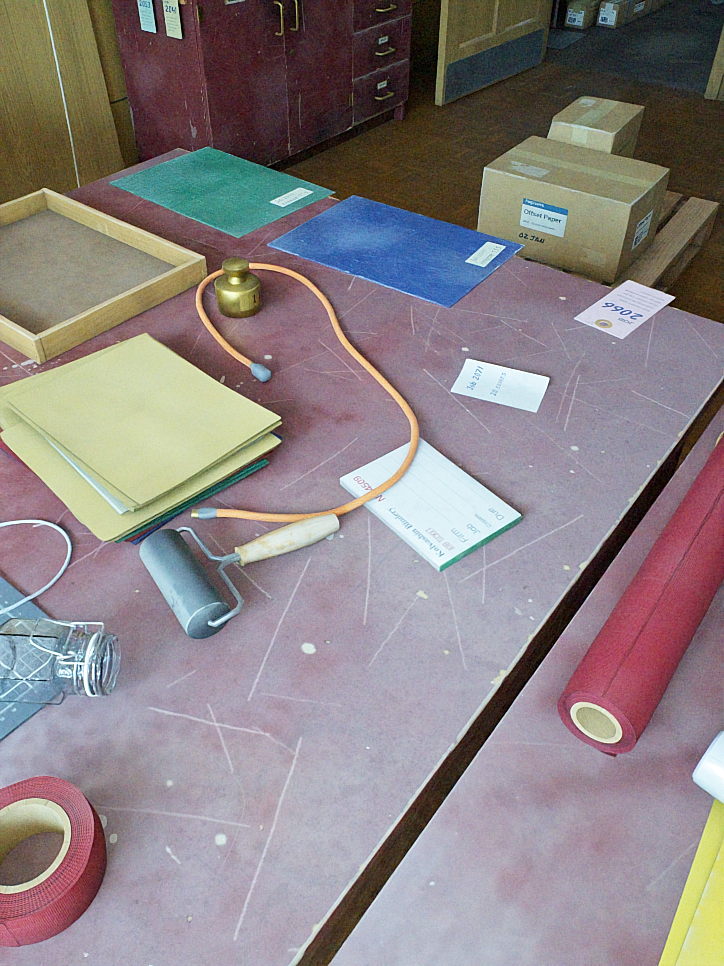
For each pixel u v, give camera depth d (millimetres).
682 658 642
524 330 1036
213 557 708
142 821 562
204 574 684
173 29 2713
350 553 749
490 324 1047
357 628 686
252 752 601
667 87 4235
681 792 559
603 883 514
